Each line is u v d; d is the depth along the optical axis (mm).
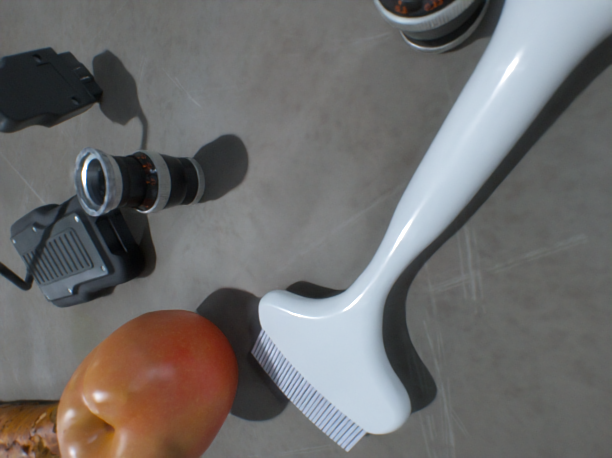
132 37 197
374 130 125
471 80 90
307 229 147
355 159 131
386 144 123
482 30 102
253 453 187
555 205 98
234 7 153
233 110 161
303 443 165
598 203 93
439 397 125
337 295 130
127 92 207
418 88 115
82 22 224
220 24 159
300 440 166
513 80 80
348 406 127
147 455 124
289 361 142
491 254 109
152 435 124
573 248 97
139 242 222
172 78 183
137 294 231
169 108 187
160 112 192
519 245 104
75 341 299
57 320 315
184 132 183
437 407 126
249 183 162
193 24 169
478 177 94
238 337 181
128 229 214
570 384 102
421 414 129
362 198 131
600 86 90
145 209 153
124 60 204
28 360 374
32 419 303
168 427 127
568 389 103
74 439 131
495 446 116
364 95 125
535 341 106
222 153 169
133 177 139
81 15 224
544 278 102
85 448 131
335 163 136
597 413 100
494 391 114
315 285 149
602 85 90
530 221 102
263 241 162
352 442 134
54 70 194
